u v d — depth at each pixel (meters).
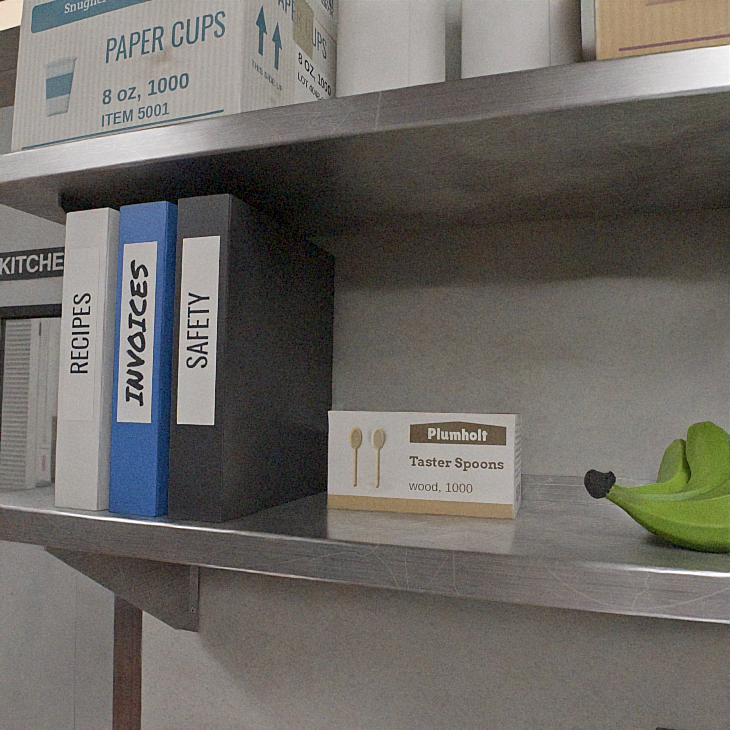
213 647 0.893
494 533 0.554
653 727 0.702
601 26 0.500
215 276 0.594
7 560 1.303
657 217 0.731
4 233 1.354
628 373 0.733
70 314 0.649
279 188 0.672
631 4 0.493
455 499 0.642
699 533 0.477
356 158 0.587
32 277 1.317
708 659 0.688
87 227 0.648
